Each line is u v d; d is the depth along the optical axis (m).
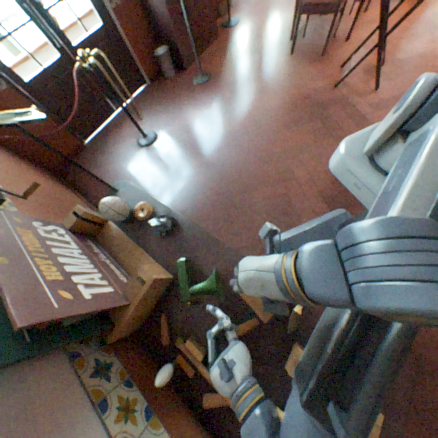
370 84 1.730
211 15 2.700
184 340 0.487
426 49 1.753
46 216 0.917
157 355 0.487
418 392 0.830
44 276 0.343
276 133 1.746
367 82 1.751
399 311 0.093
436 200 0.219
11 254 0.342
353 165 0.416
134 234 0.685
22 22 1.656
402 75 1.683
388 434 0.336
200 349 0.450
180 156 1.937
